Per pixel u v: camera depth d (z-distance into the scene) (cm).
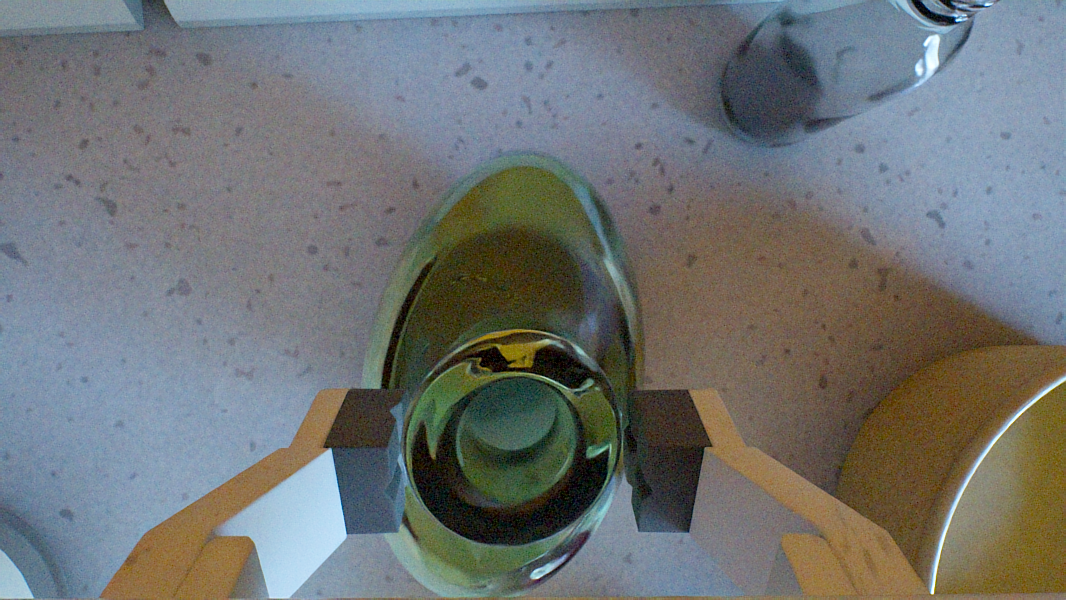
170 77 19.4
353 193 19.9
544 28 20.1
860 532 7.0
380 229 20.0
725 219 20.7
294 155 19.7
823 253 21.0
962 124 21.1
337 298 19.9
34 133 19.2
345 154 19.8
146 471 19.7
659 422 9.1
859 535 7.0
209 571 6.5
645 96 20.4
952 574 20.8
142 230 19.5
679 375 20.8
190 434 19.8
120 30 19.2
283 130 19.7
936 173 21.1
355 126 19.8
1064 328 21.6
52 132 19.2
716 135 20.6
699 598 5.5
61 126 19.2
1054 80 21.3
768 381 21.0
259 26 19.5
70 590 19.7
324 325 19.9
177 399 19.7
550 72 20.2
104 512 19.7
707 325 20.8
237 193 19.6
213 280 19.7
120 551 19.7
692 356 20.8
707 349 20.8
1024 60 21.2
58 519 19.6
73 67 19.2
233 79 19.5
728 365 20.9
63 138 19.2
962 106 21.1
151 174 19.4
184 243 19.6
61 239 19.3
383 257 20.0
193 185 19.5
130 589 6.3
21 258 19.2
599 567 20.8
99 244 19.4
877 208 21.0
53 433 19.5
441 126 20.0
